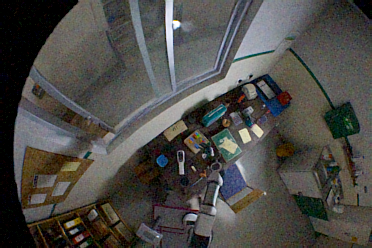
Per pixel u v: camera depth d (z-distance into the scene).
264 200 2.132
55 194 0.312
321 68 0.927
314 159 1.543
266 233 2.055
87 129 1.576
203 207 0.539
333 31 0.429
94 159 0.616
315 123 1.516
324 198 1.402
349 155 1.045
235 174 1.592
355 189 1.177
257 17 0.414
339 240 1.667
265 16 0.415
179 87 0.905
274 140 2.344
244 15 0.434
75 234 0.504
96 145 0.626
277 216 2.151
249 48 0.743
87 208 0.936
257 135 1.417
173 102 0.910
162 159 1.162
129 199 1.652
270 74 1.666
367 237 0.591
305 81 1.255
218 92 1.275
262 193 1.267
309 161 1.616
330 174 1.493
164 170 1.157
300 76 1.269
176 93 0.905
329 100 1.101
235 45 0.682
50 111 0.714
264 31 0.580
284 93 1.572
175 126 1.230
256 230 2.023
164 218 0.988
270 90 1.607
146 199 1.722
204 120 1.168
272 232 2.084
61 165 0.312
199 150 1.256
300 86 1.375
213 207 0.540
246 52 0.784
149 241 0.555
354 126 0.832
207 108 1.219
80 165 0.487
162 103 0.890
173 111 1.000
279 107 1.605
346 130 0.968
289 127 2.054
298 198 2.024
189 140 1.205
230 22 0.501
